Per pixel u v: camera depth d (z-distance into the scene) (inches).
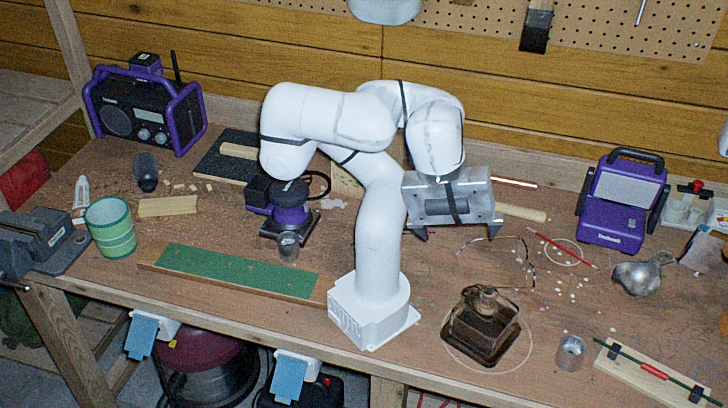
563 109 54.50
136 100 60.53
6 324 79.37
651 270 49.49
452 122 34.70
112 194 59.02
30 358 82.18
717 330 46.76
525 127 56.82
